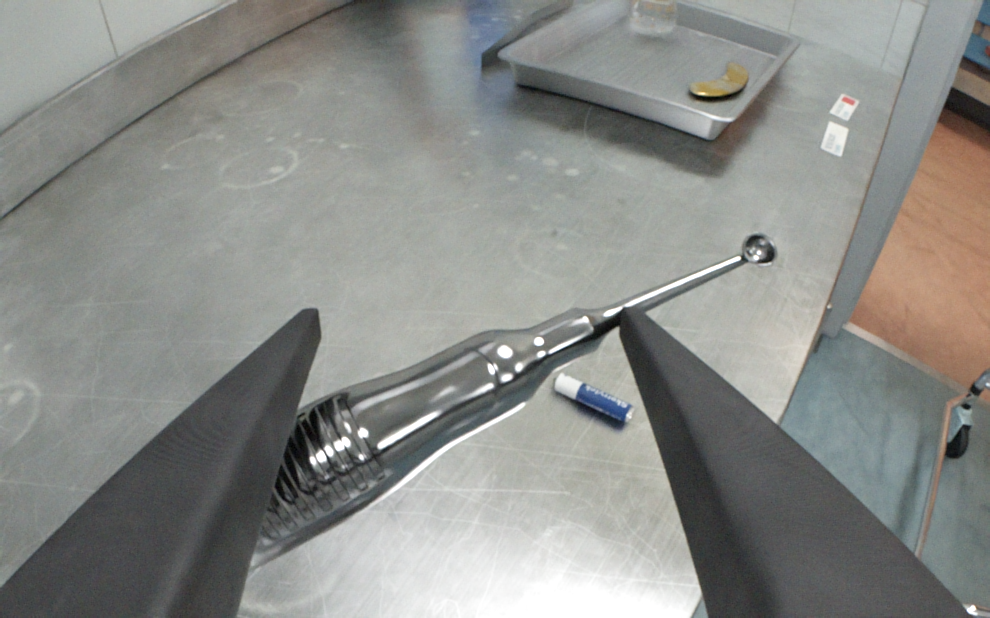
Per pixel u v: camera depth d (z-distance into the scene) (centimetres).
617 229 43.7
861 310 165.8
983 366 158.0
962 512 137.7
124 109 53.8
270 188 47.5
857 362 157.1
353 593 32.6
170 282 43.1
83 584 8.8
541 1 66.3
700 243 43.1
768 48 59.4
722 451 10.8
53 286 44.2
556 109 51.9
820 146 50.5
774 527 9.3
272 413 12.7
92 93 49.6
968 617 8.0
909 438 146.7
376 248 43.3
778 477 10.3
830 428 147.8
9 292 44.6
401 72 56.3
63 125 49.3
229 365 39.2
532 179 46.6
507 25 62.0
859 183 47.9
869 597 8.3
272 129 52.0
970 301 170.2
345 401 15.6
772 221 44.6
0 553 34.4
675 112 48.6
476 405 15.8
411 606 32.2
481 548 33.4
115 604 8.5
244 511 11.2
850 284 144.6
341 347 39.3
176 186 48.8
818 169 48.5
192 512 9.9
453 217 44.6
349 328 40.0
